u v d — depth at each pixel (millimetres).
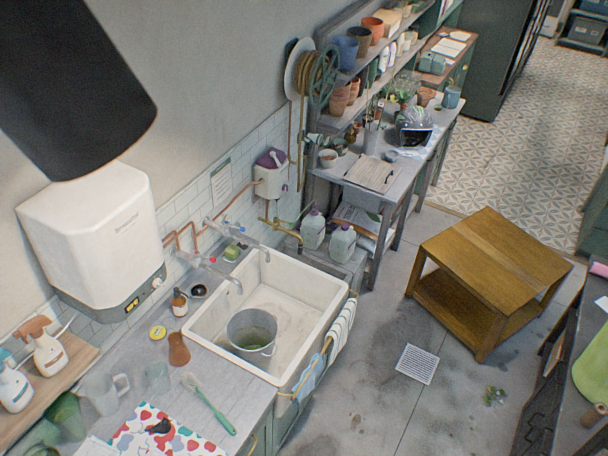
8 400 1471
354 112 3023
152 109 294
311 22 2557
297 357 2166
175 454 1851
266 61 2315
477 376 3168
